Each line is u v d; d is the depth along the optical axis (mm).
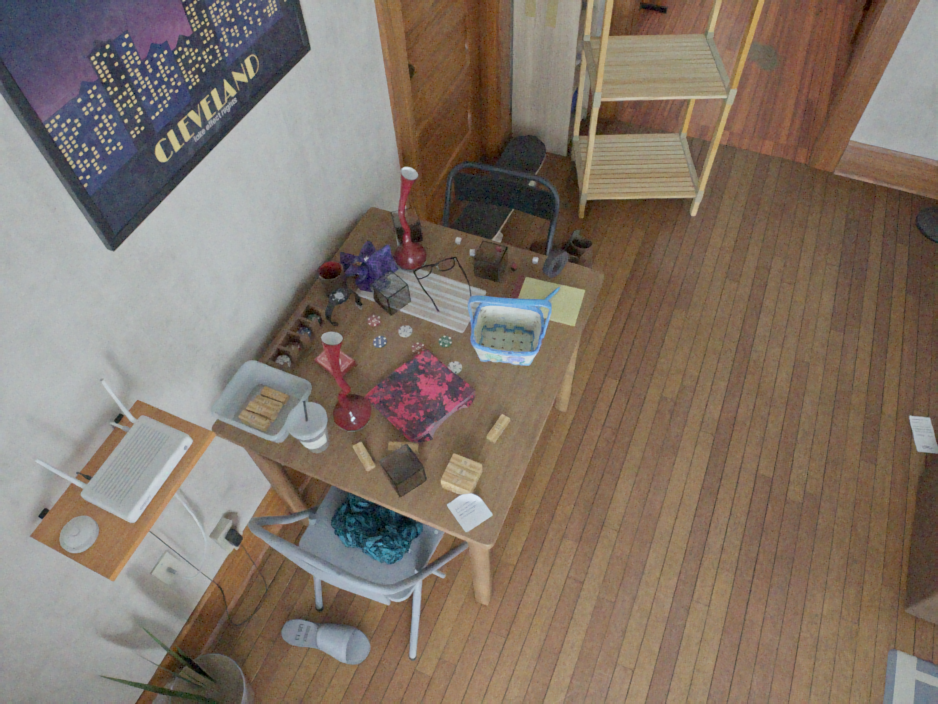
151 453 1319
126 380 1430
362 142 2059
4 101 993
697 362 2632
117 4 1101
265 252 1765
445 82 2717
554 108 3173
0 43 942
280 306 1919
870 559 2162
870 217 3045
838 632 2041
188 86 1310
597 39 2820
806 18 4035
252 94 1495
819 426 2448
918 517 2174
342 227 2113
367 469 1613
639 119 3521
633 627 2080
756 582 2139
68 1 1018
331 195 1988
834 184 3180
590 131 2710
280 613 2151
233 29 1373
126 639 1714
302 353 1822
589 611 2114
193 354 1618
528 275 1956
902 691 1929
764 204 3120
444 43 2590
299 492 2151
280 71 1553
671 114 3535
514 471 1604
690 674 1994
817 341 2664
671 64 2700
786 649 2019
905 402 2488
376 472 1619
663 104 3587
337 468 1629
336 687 2017
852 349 2635
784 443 2416
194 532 1864
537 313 1749
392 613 2137
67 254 1189
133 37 1153
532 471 2399
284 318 1960
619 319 2770
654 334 2719
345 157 1993
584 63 2902
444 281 1952
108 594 1591
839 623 2056
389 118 2173
